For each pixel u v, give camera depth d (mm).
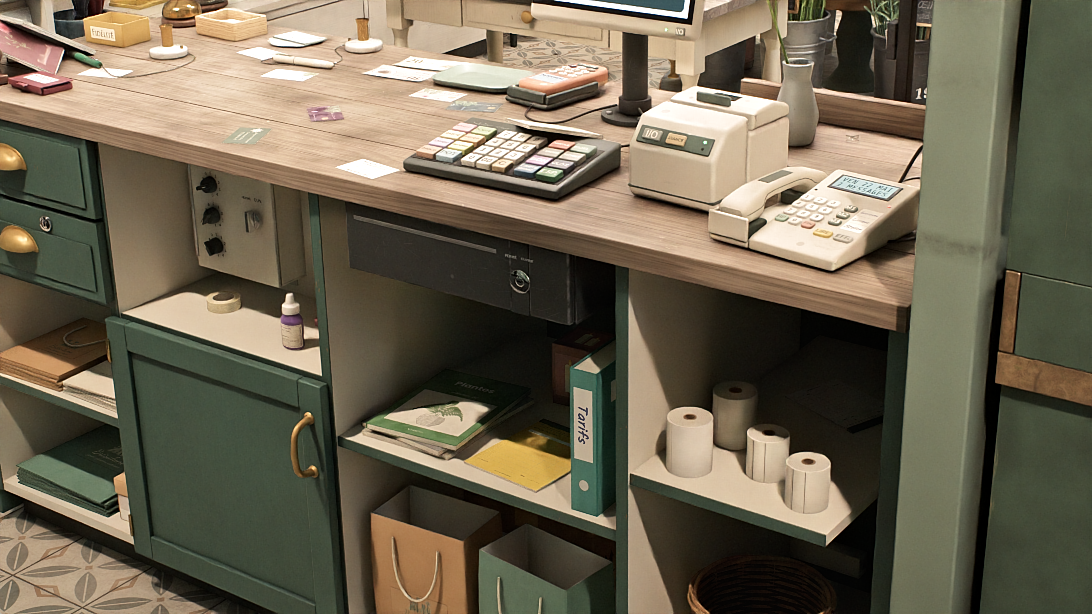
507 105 2809
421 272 2451
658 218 2281
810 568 2527
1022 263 1855
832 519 2239
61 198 2890
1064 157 1787
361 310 2693
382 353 2761
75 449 3395
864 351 2736
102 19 3303
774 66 4509
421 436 2644
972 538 2045
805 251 2099
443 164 2455
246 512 2887
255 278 2958
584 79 2826
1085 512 1920
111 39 3237
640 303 2292
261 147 2615
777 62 4510
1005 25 1767
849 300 2025
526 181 2376
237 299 2940
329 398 2682
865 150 2545
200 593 3136
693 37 2530
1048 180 1806
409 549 2748
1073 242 1812
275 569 2891
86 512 3224
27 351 3263
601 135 2502
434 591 2749
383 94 2887
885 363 2692
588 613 2595
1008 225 1909
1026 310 1871
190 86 2958
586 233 2232
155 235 2972
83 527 3322
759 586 2575
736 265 2115
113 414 3071
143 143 2706
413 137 2650
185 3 3371
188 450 2927
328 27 6024
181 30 3354
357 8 6129
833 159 2507
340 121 2739
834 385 2611
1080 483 1912
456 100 2843
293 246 2937
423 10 4603
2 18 3093
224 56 3152
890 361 2054
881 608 2182
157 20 3440
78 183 2849
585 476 2440
